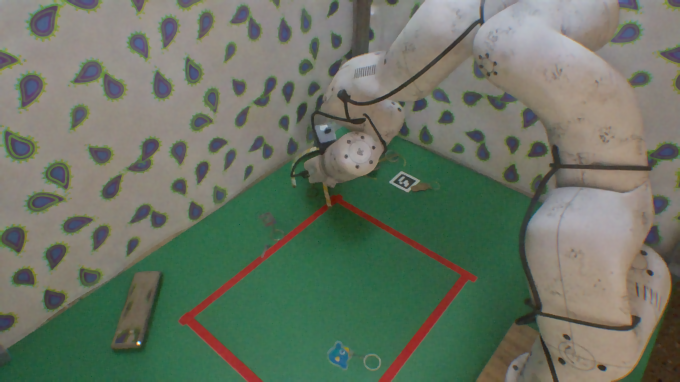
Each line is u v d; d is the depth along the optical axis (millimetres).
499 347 772
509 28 430
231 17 857
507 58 434
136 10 706
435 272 906
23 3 596
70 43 662
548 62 414
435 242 965
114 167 804
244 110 986
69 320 823
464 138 1122
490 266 918
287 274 901
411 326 817
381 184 1103
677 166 838
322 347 786
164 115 826
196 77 844
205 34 822
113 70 726
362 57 700
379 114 769
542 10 444
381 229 992
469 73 1026
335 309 842
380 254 940
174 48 783
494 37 438
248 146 1044
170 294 865
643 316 470
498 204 1052
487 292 872
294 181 1096
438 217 1020
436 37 536
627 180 448
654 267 507
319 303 852
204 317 828
